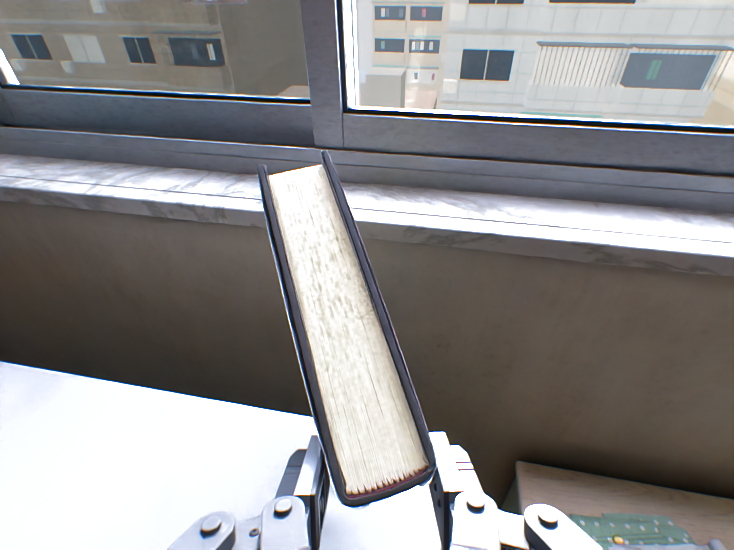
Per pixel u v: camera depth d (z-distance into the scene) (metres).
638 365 0.532
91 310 0.699
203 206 0.472
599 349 0.527
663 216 0.447
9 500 0.357
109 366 0.811
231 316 0.634
